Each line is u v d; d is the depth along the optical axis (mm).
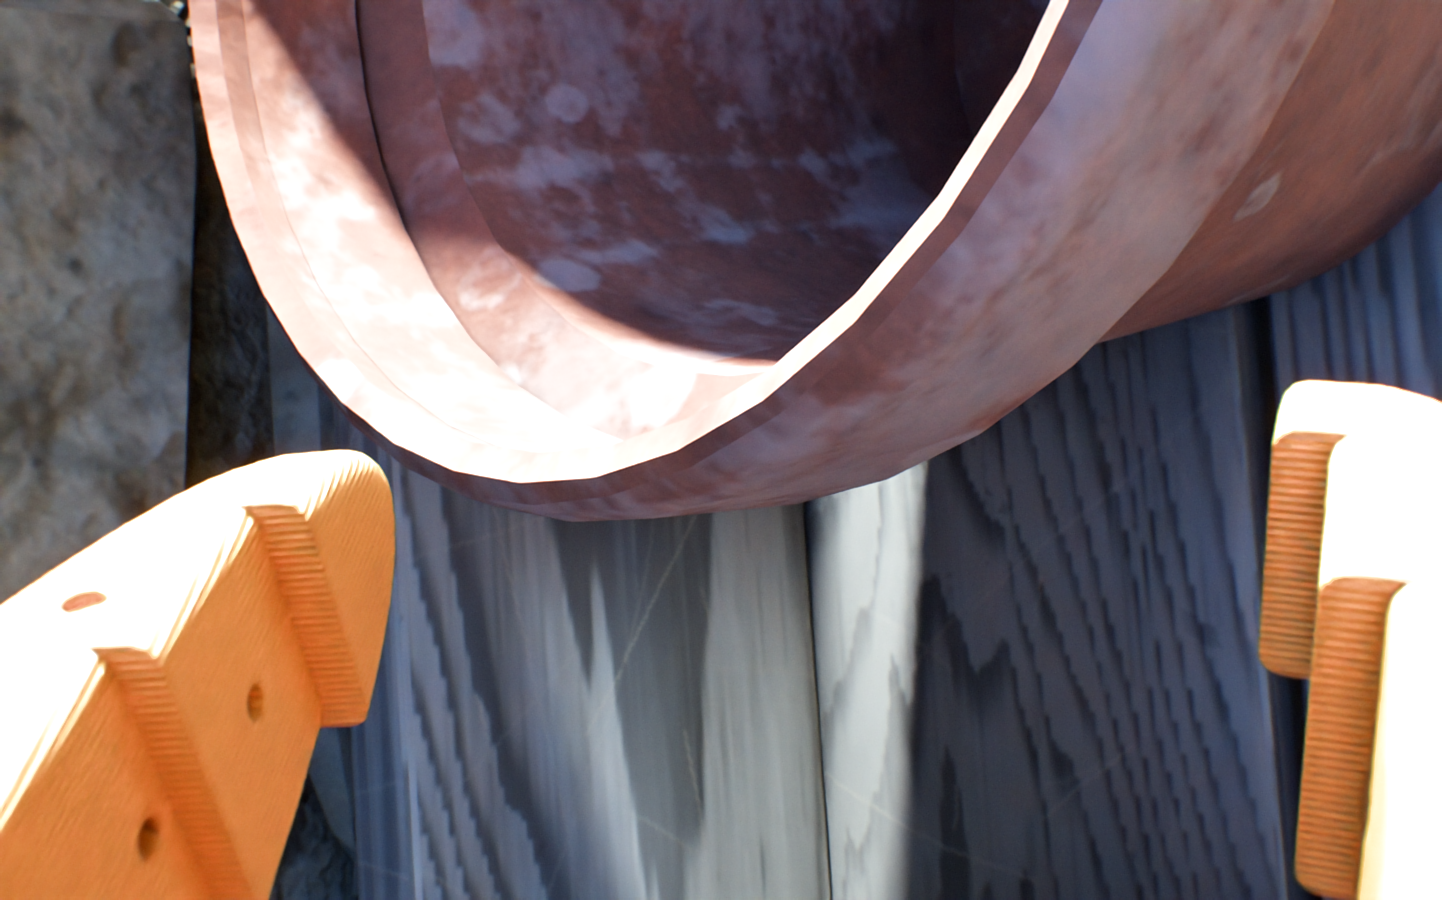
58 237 245
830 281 217
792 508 294
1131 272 128
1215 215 157
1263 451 236
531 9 223
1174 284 171
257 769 61
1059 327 130
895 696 282
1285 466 59
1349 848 54
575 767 254
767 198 231
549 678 252
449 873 236
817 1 250
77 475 244
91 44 251
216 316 273
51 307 243
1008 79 257
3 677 53
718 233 220
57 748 51
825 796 294
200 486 66
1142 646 246
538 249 204
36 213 243
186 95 263
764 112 240
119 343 251
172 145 261
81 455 245
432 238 206
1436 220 214
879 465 145
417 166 210
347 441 245
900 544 281
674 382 177
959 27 264
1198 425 239
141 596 57
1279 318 230
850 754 290
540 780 249
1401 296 217
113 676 54
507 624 248
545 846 249
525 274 198
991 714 267
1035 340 130
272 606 64
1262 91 121
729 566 282
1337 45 150
